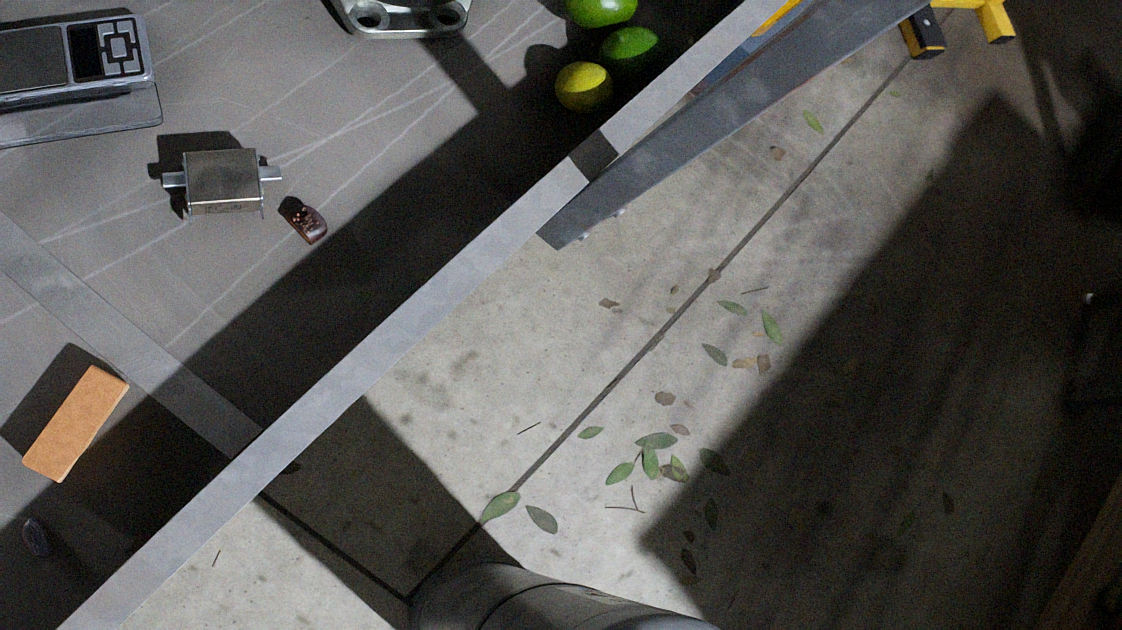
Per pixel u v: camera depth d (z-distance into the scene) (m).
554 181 0.647
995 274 1.781
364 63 0.698
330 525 1.288
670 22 0.796
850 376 1.614
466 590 1.143
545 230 0.762
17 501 0.555
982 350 1.726
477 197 0.702
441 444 1.365
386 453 1.337
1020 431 1.715
